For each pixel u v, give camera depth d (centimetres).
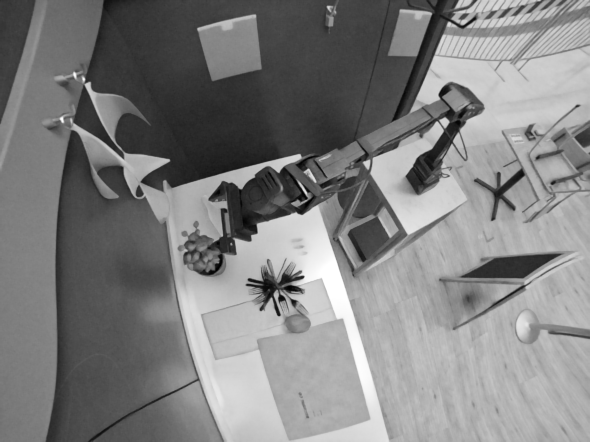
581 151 148.7
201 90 111.6
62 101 37.5
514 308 183.1
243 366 86.0
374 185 108.3
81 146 45.6
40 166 31.0
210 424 67.7
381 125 177.6
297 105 140.7
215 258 80.9
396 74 131.7
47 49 36.4
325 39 102.0
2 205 24.8
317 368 85.7
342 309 93.1
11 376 22.0
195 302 93.3
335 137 178.7
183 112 120.3
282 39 97.4
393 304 189.2
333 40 103.2
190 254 76.5
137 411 39.0
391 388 167.4
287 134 162.6
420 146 111.9
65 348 29.3
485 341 175.2
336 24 94.3
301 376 84.7
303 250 100.1
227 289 95.1
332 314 92.5
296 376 84.7
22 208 26.9
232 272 97.2
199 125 132.9
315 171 49.8
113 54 62.4
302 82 125.4
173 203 105.7
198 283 95.6
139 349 51.2
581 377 162.4
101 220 51.6
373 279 195.5
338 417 78.9
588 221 212.3
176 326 78.0
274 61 108.4
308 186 47.9
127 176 67.6
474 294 189.7
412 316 185.8
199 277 96.3
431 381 167.2
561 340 171.6
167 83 100.1
